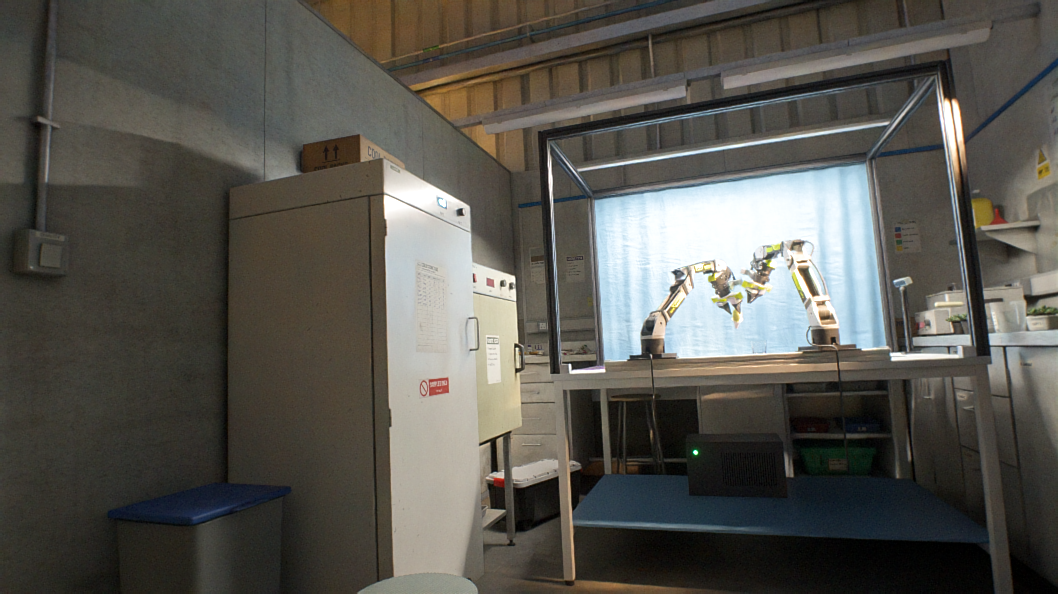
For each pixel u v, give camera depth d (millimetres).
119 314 1447
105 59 1458
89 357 1367
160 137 1597
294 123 2136
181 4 1692
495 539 2707
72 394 1323
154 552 1274
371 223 1594
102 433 1382
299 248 1674
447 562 1763
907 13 3591
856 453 3023
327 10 5324
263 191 1741
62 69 1354
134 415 1463
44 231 1270
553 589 2091
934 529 1857
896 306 3463
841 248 2777
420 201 1784
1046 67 2480
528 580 2188
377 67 2723
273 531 1463
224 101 1825
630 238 3137
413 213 1737
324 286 1631
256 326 1707
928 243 3430
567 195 4268
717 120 4016
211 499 1400
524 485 2799
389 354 1551
